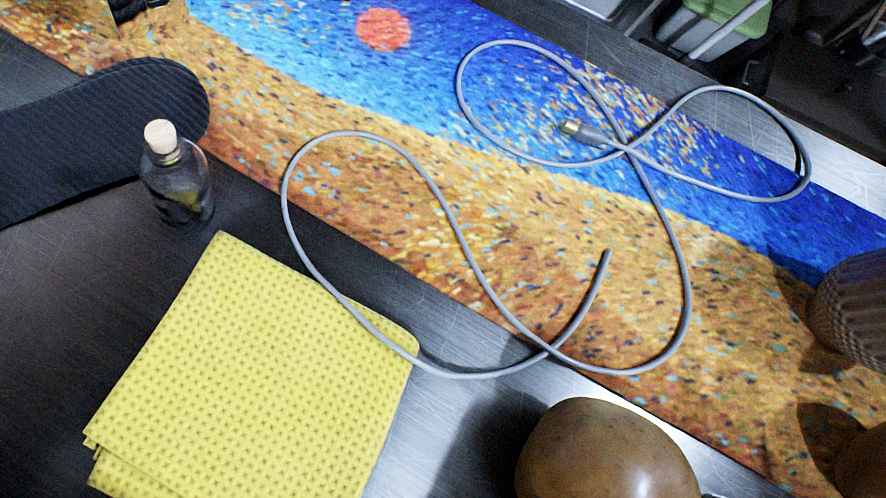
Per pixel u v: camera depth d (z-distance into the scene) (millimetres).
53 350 286
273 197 331
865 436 277
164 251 312
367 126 352
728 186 361
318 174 336
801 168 377
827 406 310
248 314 291
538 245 331
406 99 363
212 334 285
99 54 354
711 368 312
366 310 300
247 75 358
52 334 289
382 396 280
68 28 359
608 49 401
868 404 313
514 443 290
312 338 289
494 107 367
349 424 274
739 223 351
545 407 299
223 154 335
